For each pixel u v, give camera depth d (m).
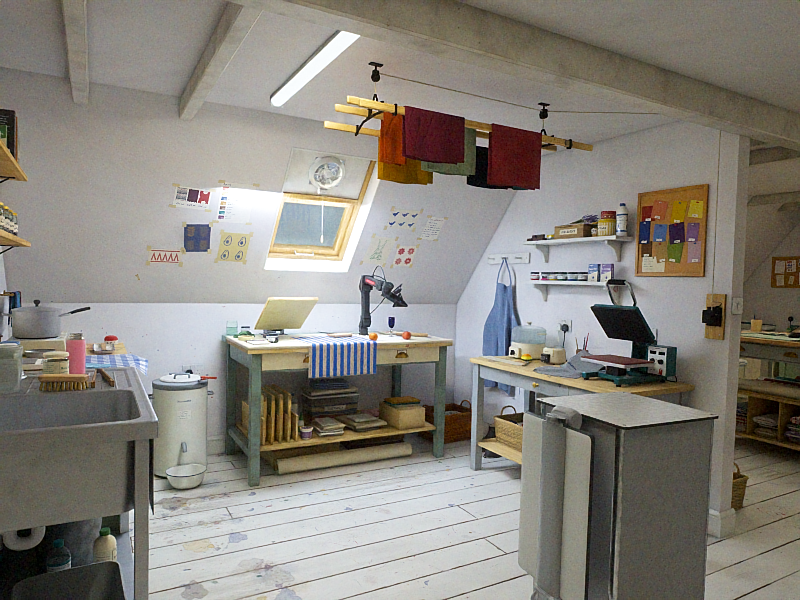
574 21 1.991
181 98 2.942
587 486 1.727
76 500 1.483
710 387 2.981
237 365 4.137
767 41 2.101
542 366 3.565
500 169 2.537
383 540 2.797
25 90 2.684
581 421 1.852
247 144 3.288
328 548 2.697
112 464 1.518
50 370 2.014
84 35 1.993
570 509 1.794
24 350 2.604
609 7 1.883
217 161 3.293
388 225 4.119
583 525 1.741
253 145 3.306
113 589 1.829
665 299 3.219
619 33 2.075
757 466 4.114
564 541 1.818
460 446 4.428
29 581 1.761
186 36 2.206
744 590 2.411
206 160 3.264
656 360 3.042
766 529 3.033
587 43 2.171
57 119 2.824
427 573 2.491
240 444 3.714
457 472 3.823
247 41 2.239
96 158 3.028
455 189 4.115
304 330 4.377
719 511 2.933
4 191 2.971
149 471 1.677
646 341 3.006
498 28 1.959
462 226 4.407
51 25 2.132
